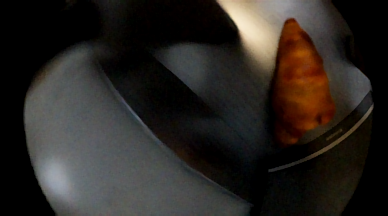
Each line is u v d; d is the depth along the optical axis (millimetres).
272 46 70
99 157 59
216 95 138
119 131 83
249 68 97
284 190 78
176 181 89
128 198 56
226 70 112
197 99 147
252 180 124
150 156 89
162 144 92
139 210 54
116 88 88
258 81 100
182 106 126
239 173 119
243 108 128
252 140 150
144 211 56
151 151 93
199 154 105
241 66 100
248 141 155
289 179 85
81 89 67
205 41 58
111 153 68
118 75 95
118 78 94
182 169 100
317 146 72
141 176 74
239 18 68
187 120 120
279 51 55
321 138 71
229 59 102
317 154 66
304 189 53
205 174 96
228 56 101
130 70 108
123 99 88
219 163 112
